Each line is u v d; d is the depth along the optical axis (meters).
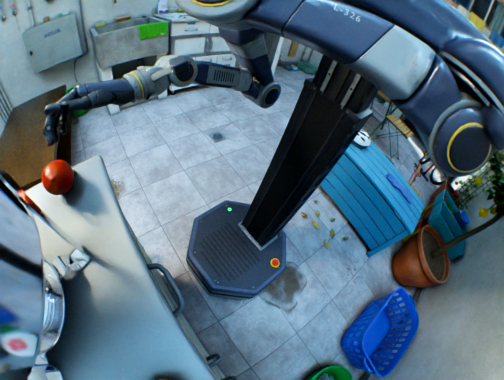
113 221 0.285
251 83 0.464
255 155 1.708
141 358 0.198
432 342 0.607
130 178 1.452
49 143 0.252
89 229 0.273
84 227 0.273
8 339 0.064
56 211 0.278
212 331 1.015
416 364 0.580
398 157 2.122
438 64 0.083
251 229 1.009
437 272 0.929
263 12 0.126
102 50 1.193
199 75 0.362
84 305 0.219
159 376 0.190
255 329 1.041
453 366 0.336
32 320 0.090
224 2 0.122
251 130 1.876
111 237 0.272
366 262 1.319
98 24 1.243
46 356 0.154
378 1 0.111
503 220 0.541
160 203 1.378
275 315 1.091
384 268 1.304
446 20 0.065
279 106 2.194
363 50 0.117
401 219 1.000
